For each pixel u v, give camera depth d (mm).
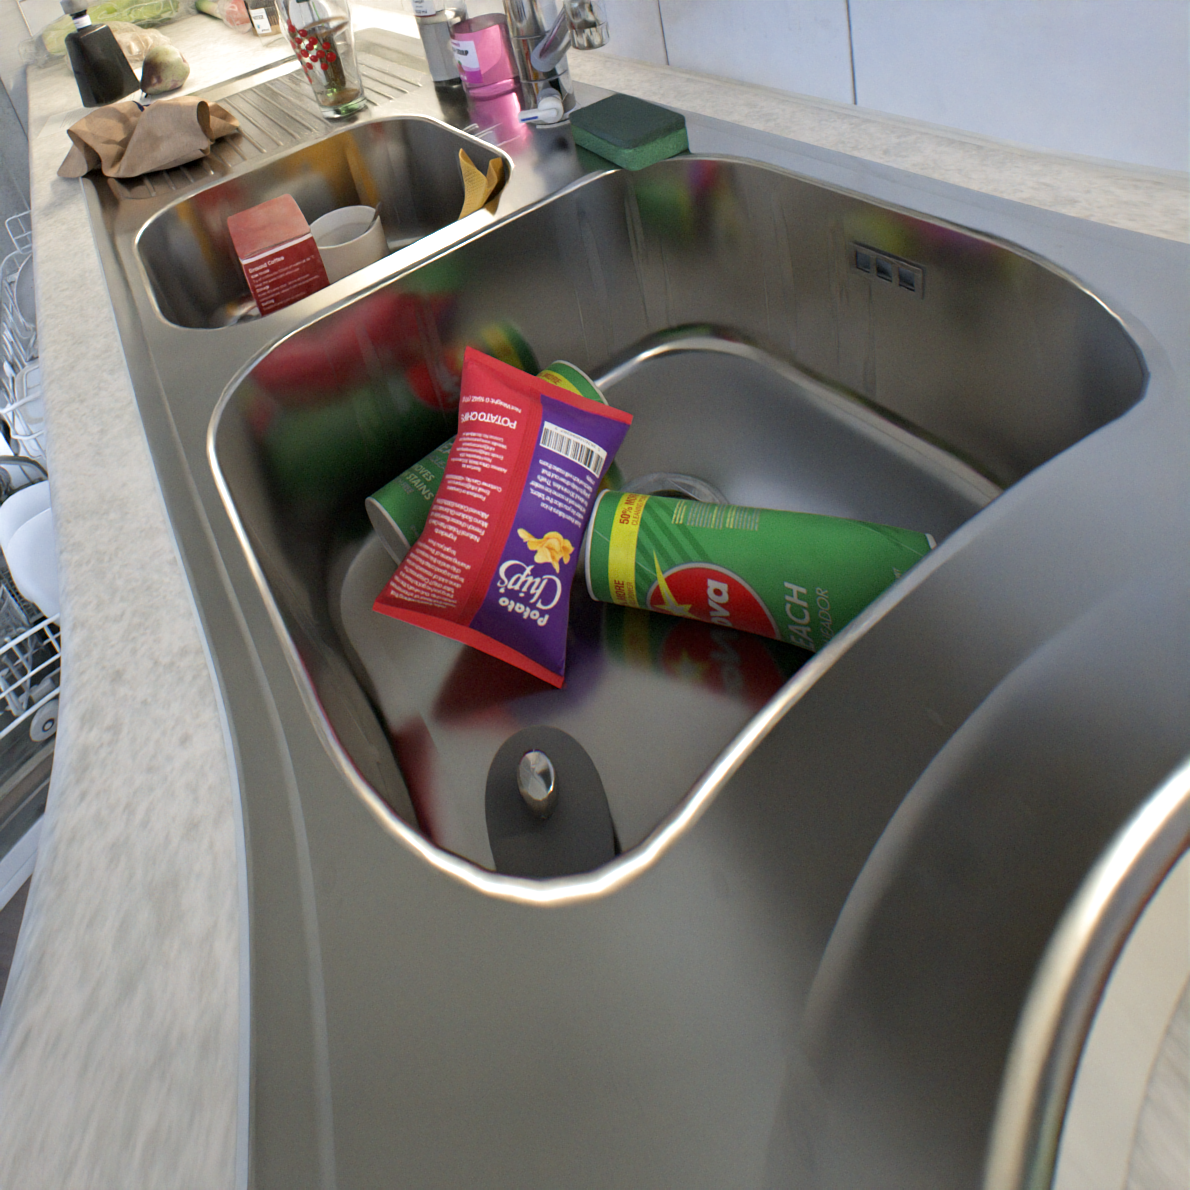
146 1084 241
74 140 932
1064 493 294
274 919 243
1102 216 425
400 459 585
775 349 613
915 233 470
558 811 370
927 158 522
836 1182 207
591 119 657
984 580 272
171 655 324
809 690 252
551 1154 213
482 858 377
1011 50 482
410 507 506
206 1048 239
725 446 557
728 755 243
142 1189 234
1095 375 382
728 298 638
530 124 748
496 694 433
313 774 265
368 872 243
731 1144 210
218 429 462
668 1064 214
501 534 436
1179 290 370
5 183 1958
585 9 479
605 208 632
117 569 376
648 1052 215
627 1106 213
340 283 573
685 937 222
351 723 360
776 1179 208
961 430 480
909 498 476
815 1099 211
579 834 364
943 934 221
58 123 1260
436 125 821
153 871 265
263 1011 234
